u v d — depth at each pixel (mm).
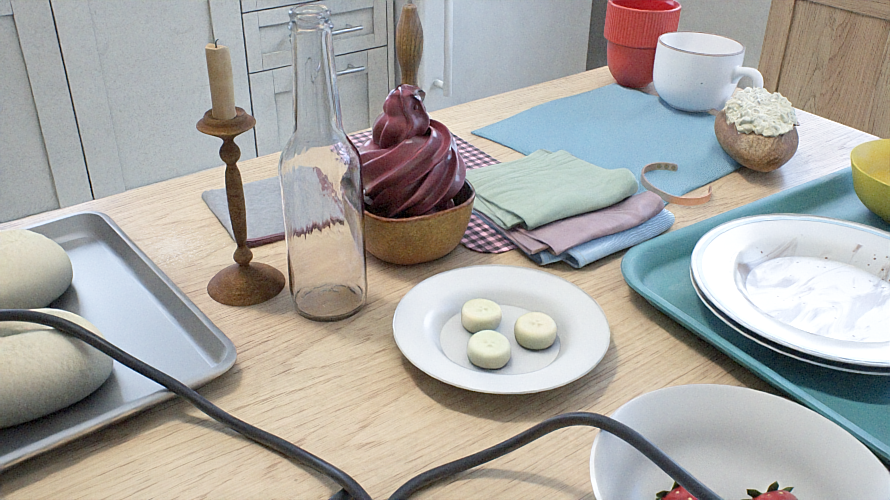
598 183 759
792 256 681
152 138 1965
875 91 1740
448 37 2135
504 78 2385
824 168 859
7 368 509
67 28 1750
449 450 515
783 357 590
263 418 538
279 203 774
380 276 680
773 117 819
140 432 526
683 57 933
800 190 770
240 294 645
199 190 805
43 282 619
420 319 601
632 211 719
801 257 680
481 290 639
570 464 506
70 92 1812
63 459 506
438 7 2152
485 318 600
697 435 486
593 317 603
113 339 604
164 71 1915
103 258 696
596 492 414
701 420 485
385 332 616
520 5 2308
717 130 863
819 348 556
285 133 2167
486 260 702
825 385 565
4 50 1705
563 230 698
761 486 473
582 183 765
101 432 526
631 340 611
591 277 682
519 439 486
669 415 481
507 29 2316
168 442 519
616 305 648
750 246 674
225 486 489
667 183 821
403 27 767
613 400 555
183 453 511
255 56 2021
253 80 2044
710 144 903
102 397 551
